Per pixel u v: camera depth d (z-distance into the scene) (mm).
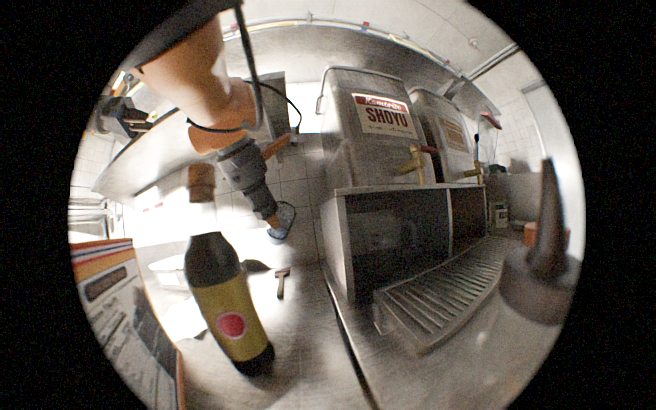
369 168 246
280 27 172
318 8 270
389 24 362
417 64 319
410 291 201
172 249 395
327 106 293
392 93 250
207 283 84
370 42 255
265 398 63
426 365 78
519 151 470
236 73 314
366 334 155
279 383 85
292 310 234
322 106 343
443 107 282
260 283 359
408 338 121
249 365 91
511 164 613
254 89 69
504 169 539
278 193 496
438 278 212
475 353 57
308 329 181
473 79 583
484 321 86
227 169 203
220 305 88
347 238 235
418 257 376
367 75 238
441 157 289
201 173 95
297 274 411
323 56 335
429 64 296
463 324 100
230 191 466
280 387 79
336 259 297
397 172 255
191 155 359
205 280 83
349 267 238
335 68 225
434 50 484
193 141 141
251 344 99
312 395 72
